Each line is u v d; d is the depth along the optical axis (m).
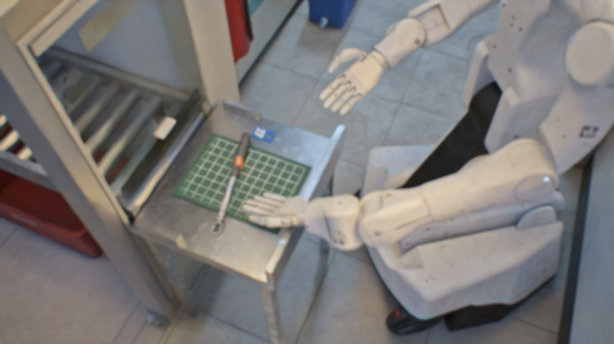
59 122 0.947
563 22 0.928
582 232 1.830
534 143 0.954
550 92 1.050
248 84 2.396
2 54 0.787
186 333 1.722
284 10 2.541
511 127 1.117
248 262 1.197
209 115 1.472
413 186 1.462
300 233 1.249
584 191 1.976
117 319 1.751
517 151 0.948
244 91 2.370
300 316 1.754
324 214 1.047
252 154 1.376
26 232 1.949
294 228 1.172
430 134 2.215
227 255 1.207
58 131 0.952
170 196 1.304
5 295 1.804
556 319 1.742
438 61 2.479
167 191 1.313
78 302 1.787
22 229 1.957
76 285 1.824
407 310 1.530
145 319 1.751
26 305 1.782
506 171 0.933
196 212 1.276
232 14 1.499
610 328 1.336
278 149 1.389
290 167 1.350
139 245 1.377
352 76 1.240
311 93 2.360
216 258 1.203
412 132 2.222
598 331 1.404
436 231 1.462
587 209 1.863
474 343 1.697
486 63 1.163
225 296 1.797
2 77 0.811
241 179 1.329
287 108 2.307
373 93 2.357
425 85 2.386
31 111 0.876
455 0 1.208
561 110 0.849
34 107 0.880
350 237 1.048
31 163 1.325
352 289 1.809
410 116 2.275
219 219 1.245
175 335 1.718
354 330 1.725
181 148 1.401
